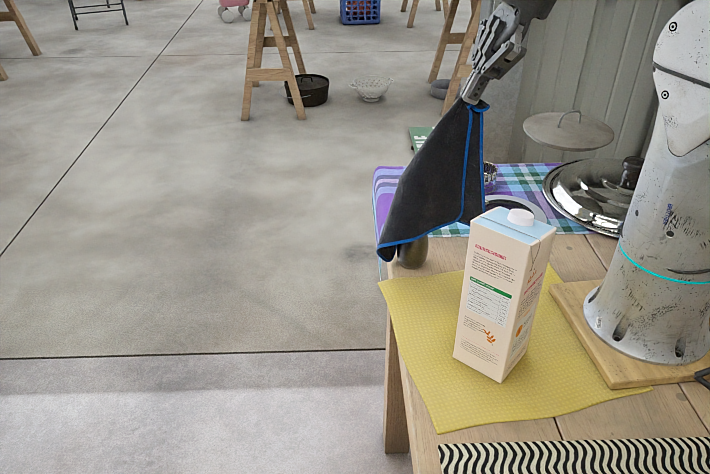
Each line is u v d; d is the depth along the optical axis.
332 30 5.093
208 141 3.256
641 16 1.264
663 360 0.707
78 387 1.804
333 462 1.579
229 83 4.021
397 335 0.778
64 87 3.990
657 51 0.577
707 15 0.521
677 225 0.625
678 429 0.652
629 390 0.697
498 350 0.681
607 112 1.397
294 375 1.835
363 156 3.084
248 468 1.566
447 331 0.784
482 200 0.816
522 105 1.378
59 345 1.954
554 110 1.388
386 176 1.138
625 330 0.727
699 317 0.690
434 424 0.660
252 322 2.037
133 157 3.102
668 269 0.655
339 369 1.854
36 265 2.323
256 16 3.135
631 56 1.316
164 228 2.534
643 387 0.701
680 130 0.577
